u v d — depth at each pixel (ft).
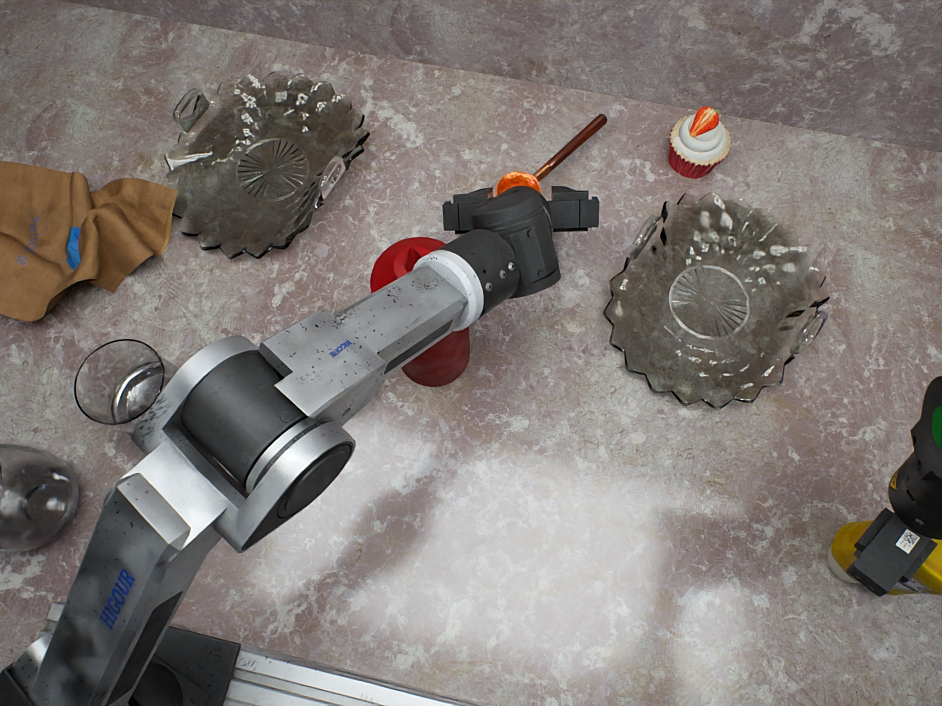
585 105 2.779
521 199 1.732
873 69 2.390
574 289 2.511
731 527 2.226
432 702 1.951
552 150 2.710
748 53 2.445
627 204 2.625
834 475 2.276
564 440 2.328
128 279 2.551
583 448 2.318
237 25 2.896
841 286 2.500
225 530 1.189
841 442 2.312
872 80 2.435
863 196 2.622
